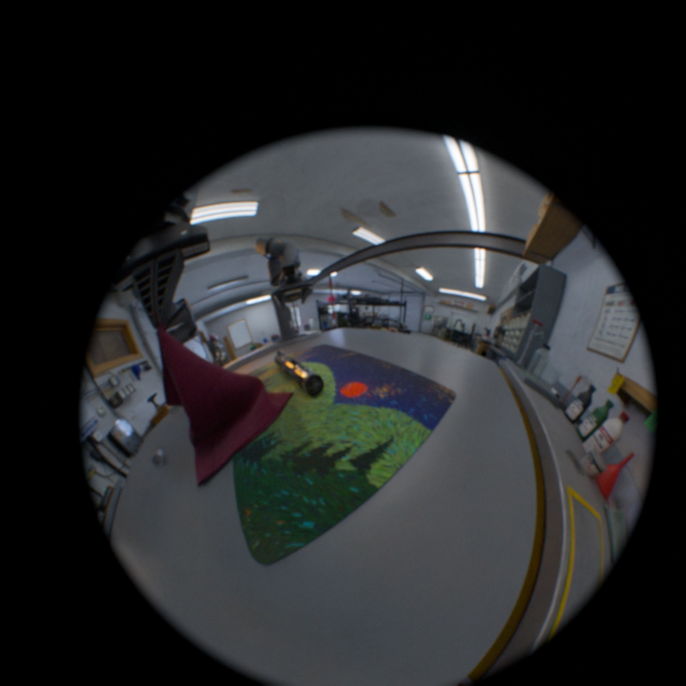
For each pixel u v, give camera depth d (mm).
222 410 100
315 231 746
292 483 86
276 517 63
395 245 1042
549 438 100
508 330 857
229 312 2990
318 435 123
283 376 237
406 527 66
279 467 95
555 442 89
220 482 73
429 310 6285
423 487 87
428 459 105
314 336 677
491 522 53
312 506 74
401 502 80
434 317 6386
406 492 86
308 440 119
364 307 9251
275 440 117
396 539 60
